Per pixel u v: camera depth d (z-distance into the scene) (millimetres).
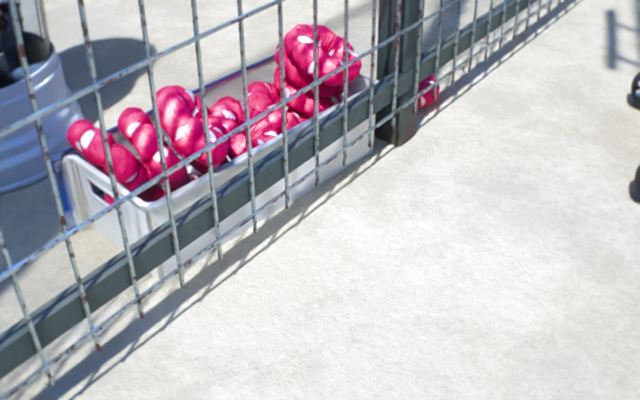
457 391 732
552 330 798
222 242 924
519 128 1161
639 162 1080
